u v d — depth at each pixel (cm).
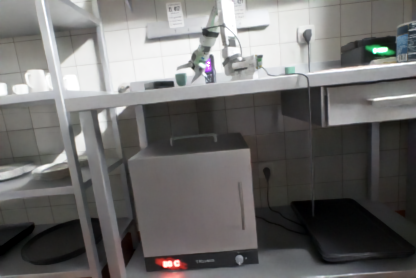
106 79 126.5
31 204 143.2
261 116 131.7
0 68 130.4
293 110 103.9
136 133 134.7
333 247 93.3
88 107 72.0
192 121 133.0
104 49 124.1
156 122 133.5
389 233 98.7
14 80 131.3
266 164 135.0
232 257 91.3
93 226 130.5
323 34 124.1
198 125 133.3
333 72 68.8
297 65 124.8
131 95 71.1
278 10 122.7
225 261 91.7
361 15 122.2
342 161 135.0
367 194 134.4
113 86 130.7
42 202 142.9
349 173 136.0
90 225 96.6
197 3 122.9
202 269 92.3
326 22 123.1
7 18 101.7
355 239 97.2
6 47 128.5
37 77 92.3
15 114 134.4
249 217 88.5
